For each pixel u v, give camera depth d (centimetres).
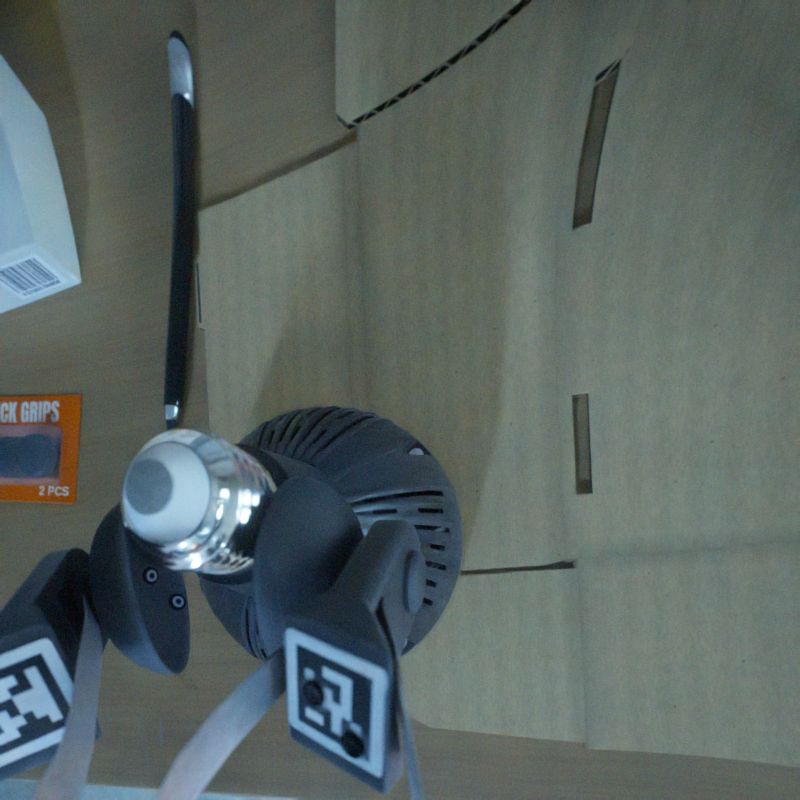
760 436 15.6
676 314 16.2
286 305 20.2
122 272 23.0
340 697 7.2
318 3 20.1
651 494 16.4
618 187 16.8
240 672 21.4
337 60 19.6
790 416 15.5
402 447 15.9
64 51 23.4
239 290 20.9
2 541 25.5
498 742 18.1
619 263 16.7
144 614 12.3
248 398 20.8
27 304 24.7
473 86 18.1
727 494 15.8
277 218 20.3
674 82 16.6
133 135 22.7
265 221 20.5
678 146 16.4
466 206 18.1
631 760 16.9
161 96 22.2
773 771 15.9
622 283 16.6
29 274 23.0
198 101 21.7
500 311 17.7
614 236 16.7
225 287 21.1
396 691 7.4
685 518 16.1
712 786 16.2
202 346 21.8
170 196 22.2
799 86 15.9
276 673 8.0
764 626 15.6
